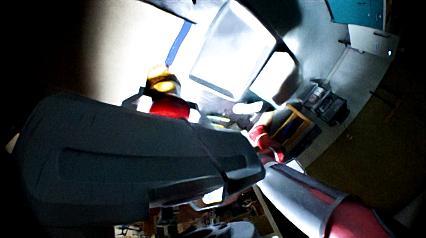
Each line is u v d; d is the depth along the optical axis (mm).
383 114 976
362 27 769
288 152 1792
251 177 89
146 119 72
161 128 76
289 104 2001
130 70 334
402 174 554
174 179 61
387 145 856
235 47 413
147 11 239
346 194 80
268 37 407
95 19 181
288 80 480
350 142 1397
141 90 97
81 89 278
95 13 170
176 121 91
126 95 381
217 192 89
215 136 113
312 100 1795
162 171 59
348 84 1555
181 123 93
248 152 131
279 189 175
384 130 935
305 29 1191
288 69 439
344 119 1444
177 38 329
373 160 999
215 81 484
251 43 418
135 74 350
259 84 507
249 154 129
